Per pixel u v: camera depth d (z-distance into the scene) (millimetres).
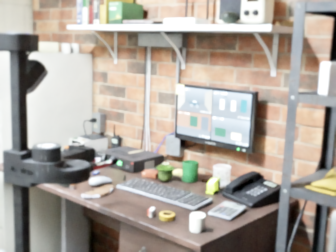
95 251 3096
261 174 2107
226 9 2033
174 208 1873
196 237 1597
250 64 2145
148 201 1945
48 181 1335
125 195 2011
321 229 1988
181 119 2349
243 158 2228
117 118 2801
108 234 2983
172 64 2462
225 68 2240
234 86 2217
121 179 2246
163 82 2519
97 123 2857
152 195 1983
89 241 3083
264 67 2098
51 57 2660
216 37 2255
